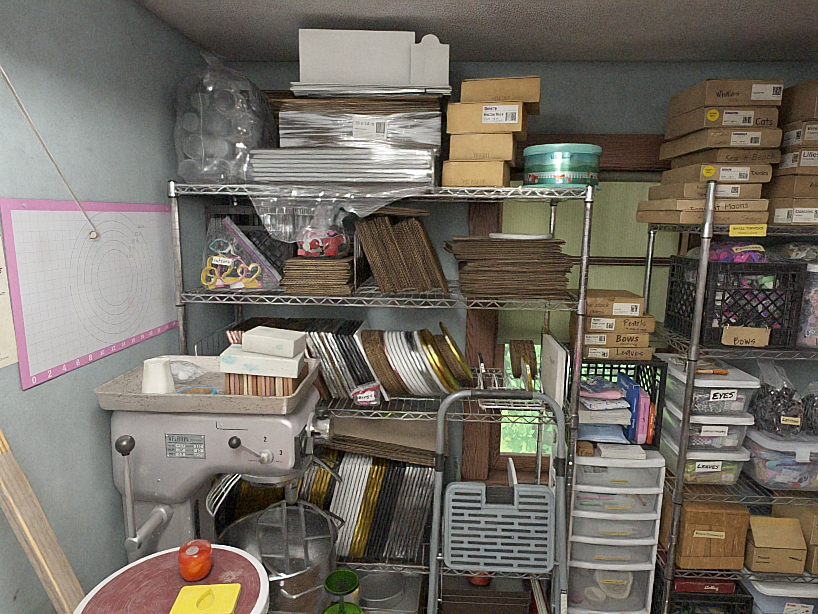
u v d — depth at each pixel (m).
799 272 1.639
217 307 2.081
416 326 2.224
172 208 1.630
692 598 1.884
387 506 1.798
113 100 1.396
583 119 2.045
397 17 1.586
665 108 2.022
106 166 1.373
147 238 1.565
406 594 2.031
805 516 1.827
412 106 1.568
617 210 2.143
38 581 1.169
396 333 1.832
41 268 1.151
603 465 1.821
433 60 1.601
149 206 1.572
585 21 1.598
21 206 1.093
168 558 1.146
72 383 1.263
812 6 1.463
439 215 2.139
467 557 1.648
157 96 1.610
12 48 1.066
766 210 1.738
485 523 1.645
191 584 1.067
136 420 1.305
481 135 1.572
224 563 1.132
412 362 1.727
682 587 1.855
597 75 2.015
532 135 2.047
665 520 1.948
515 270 1.623
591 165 1.615
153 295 1.605
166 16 1.603
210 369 1.564
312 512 1.635
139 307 1.531
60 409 1.225
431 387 1.743
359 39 1.593
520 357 1.982
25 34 1.098
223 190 1.874
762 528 1.834
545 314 2.132
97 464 1.364
